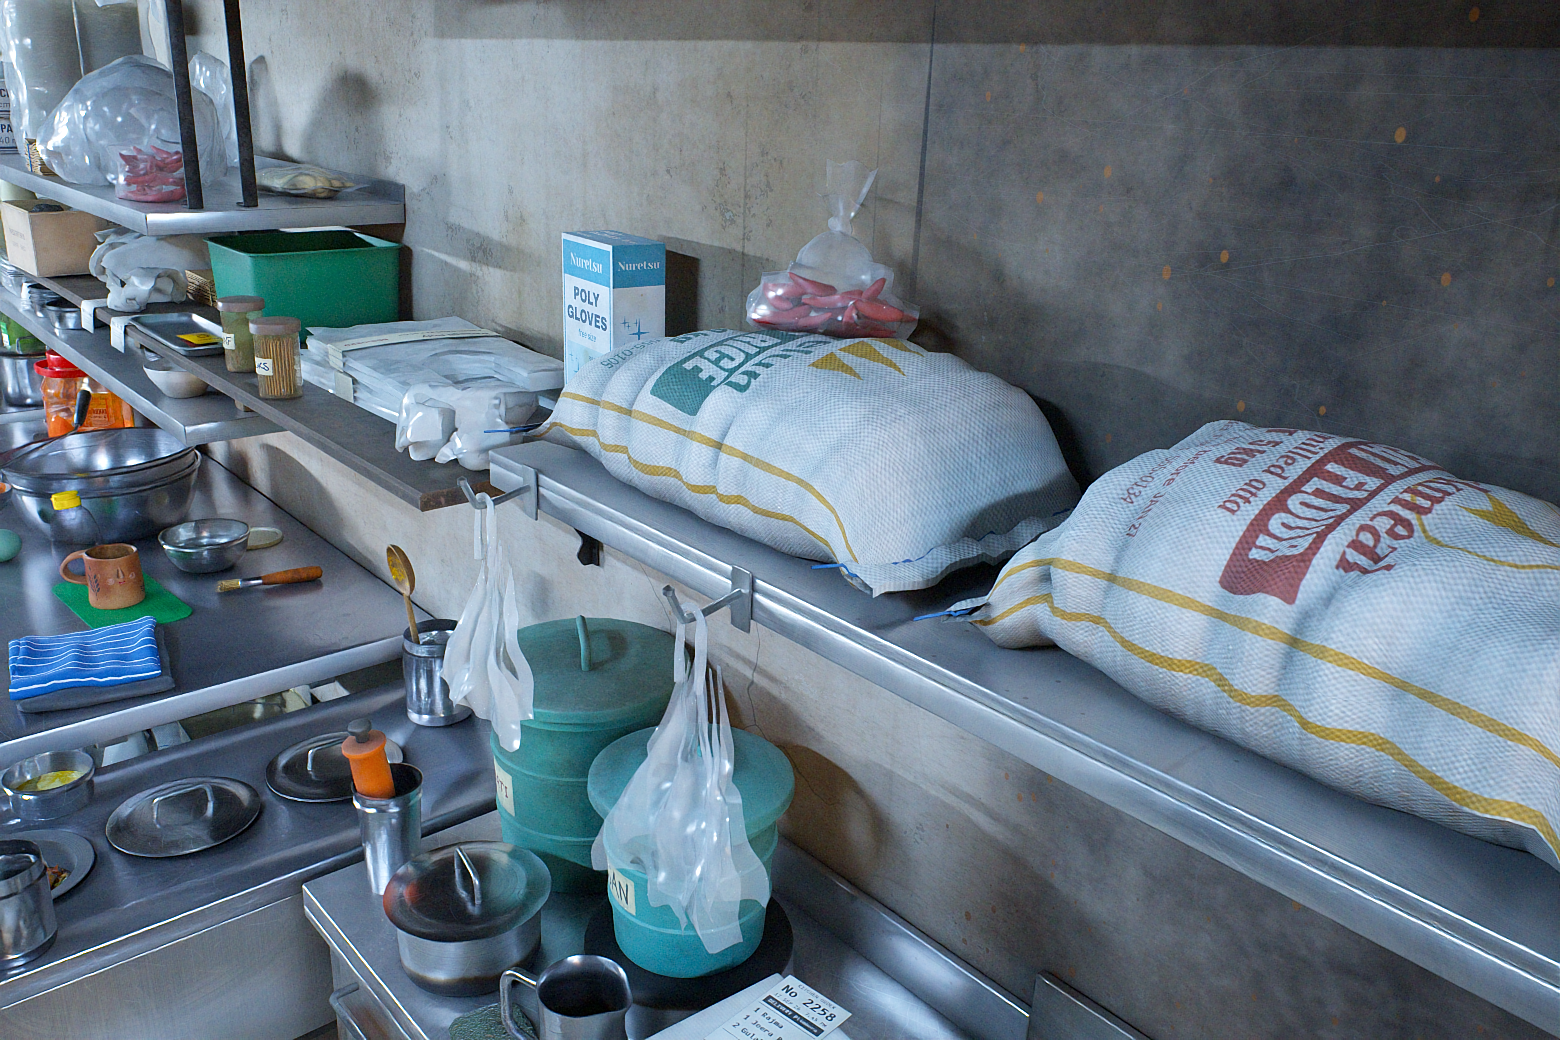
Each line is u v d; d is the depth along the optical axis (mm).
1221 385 937
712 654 1508
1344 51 825
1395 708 615
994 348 1094
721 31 1286
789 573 930
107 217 1814
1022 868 1185
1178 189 933
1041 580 766
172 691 1820
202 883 1497
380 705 1925
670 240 1417
